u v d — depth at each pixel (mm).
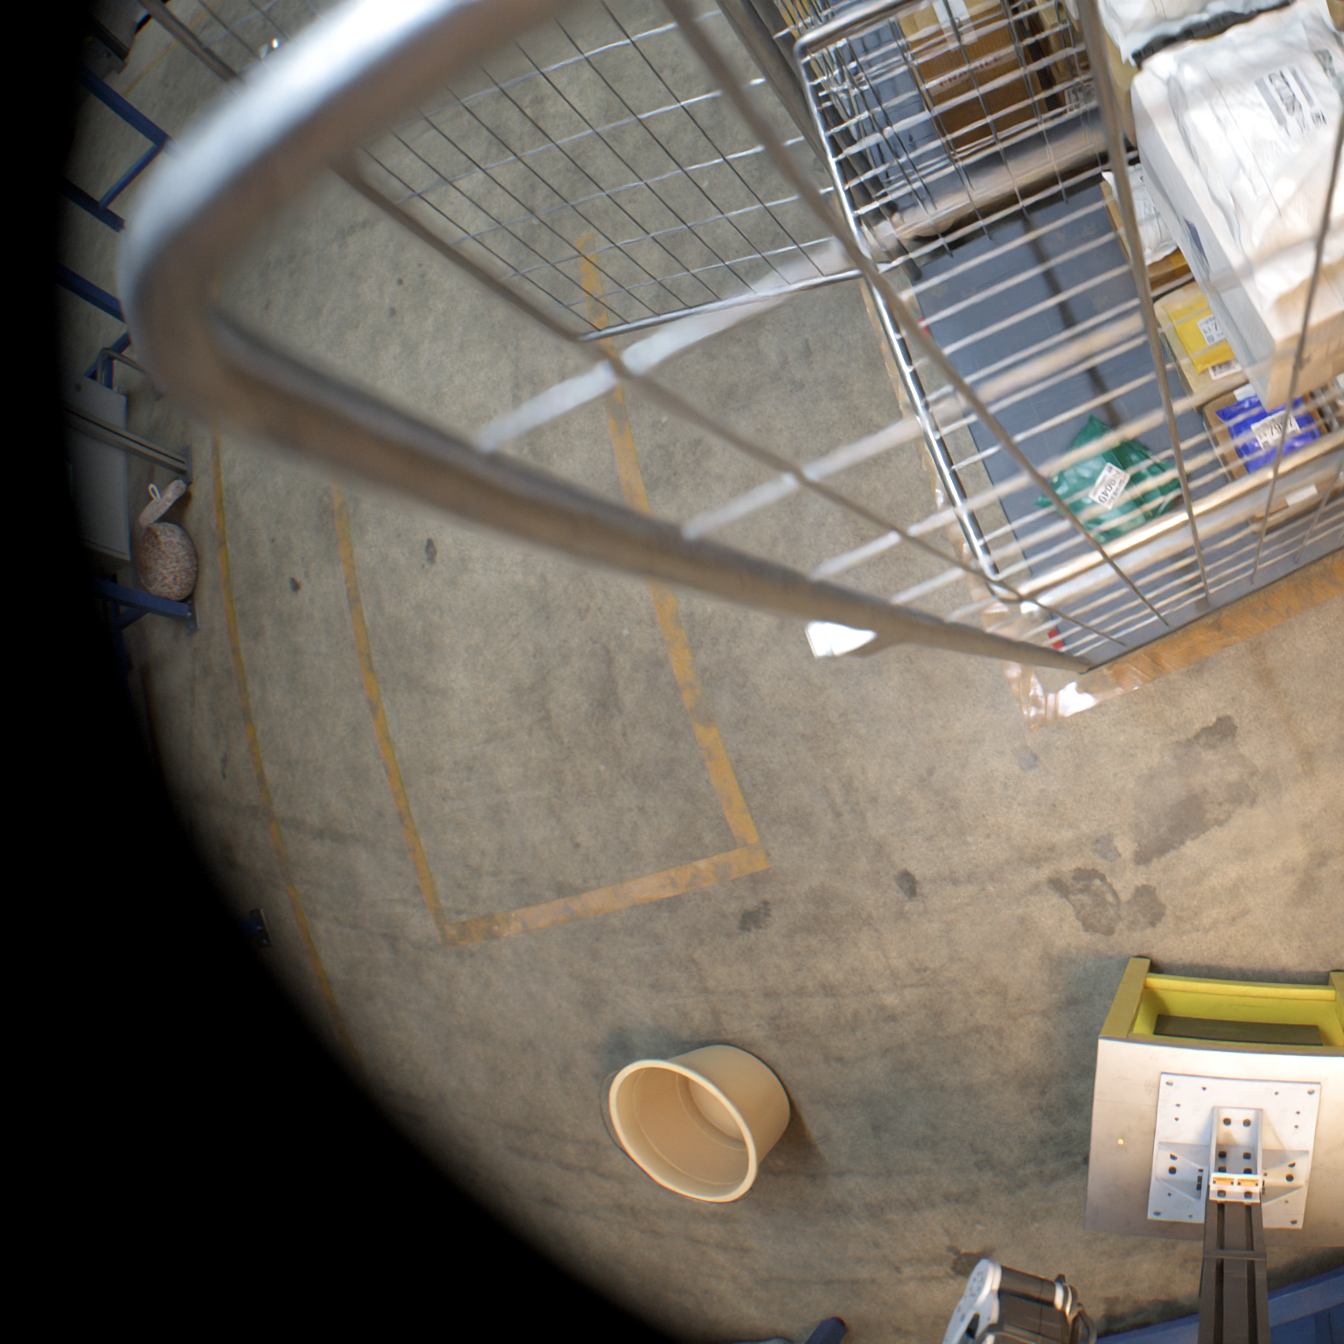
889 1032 1425
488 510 239
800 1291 1171
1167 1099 1016
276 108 108
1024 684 1667
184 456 1747
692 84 2106
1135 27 898
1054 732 1639
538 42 2173
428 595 1678
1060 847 1566
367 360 1867
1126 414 1641
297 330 1894
